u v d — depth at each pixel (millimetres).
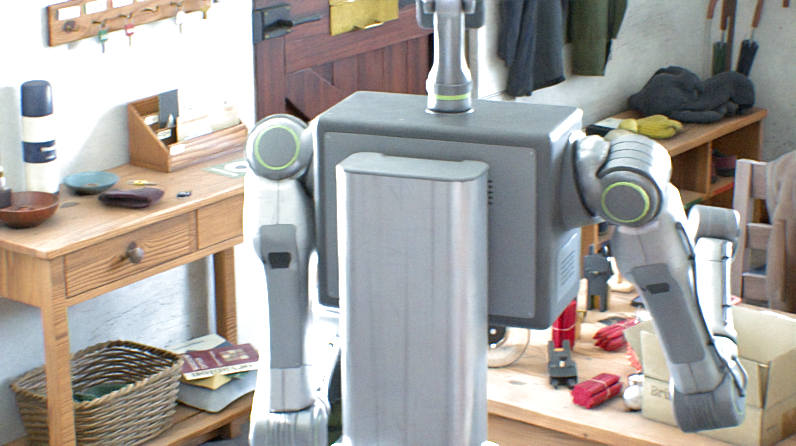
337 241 3121
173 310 5377
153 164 5068
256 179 3189
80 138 5009
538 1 6329
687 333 3180
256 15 5438
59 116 4941
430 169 2948
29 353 4992
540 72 6430
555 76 6394
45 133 4788
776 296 4437
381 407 3039
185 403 5129
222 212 4927
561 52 6377
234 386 5165
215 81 5225
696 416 3264
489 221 3030
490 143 2998
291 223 3162
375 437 3056
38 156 4796
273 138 3177
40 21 4840
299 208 3167
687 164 6777
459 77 3069
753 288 4555
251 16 5426
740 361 3490
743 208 4532
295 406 3157
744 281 4561
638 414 3695
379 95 3199
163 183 4960
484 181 2951
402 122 3045
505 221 3022
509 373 3896
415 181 2923
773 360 3482
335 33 5749
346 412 3067
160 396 4920
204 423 5033
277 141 3175
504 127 3006
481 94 6305
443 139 3021
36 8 4822
